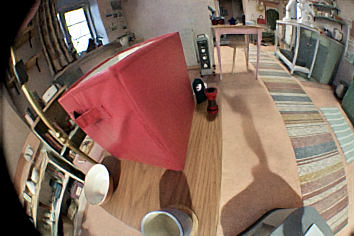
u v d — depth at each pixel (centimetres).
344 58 55.8
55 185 30.9
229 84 146.3
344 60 57.7
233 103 118.8
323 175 41.7
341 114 66.4
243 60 204.4
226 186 63.8
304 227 14.4
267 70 162.6
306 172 51.1
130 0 106.8
